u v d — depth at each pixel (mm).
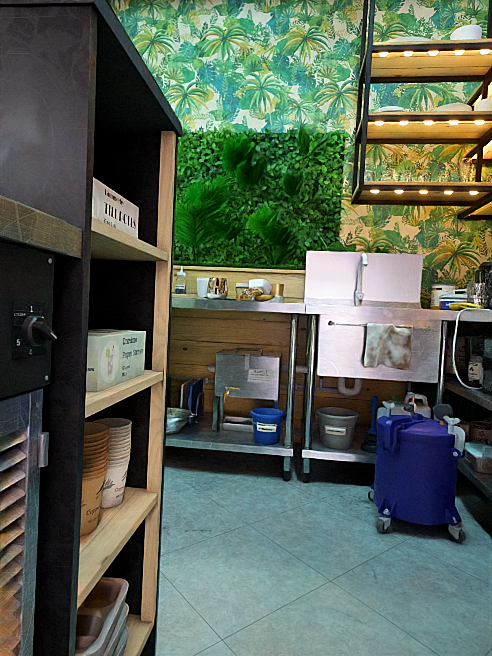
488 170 2779
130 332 821
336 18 2854
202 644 1028
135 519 824
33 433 511
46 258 501
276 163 2891
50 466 572
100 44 627
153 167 940
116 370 751
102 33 602
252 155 2768
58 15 551
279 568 1343
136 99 786
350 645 1048
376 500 1694
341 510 1762
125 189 948
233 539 1498
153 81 759
